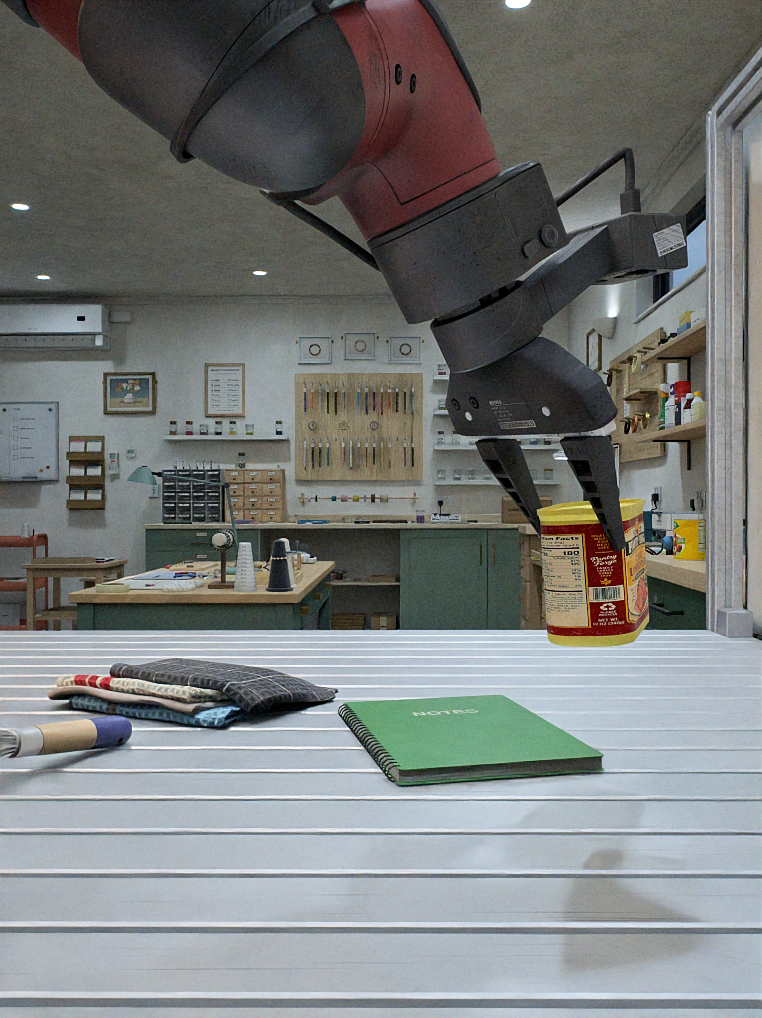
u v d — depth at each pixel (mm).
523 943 393
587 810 563
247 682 812
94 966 375
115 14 343
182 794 595
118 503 6964
